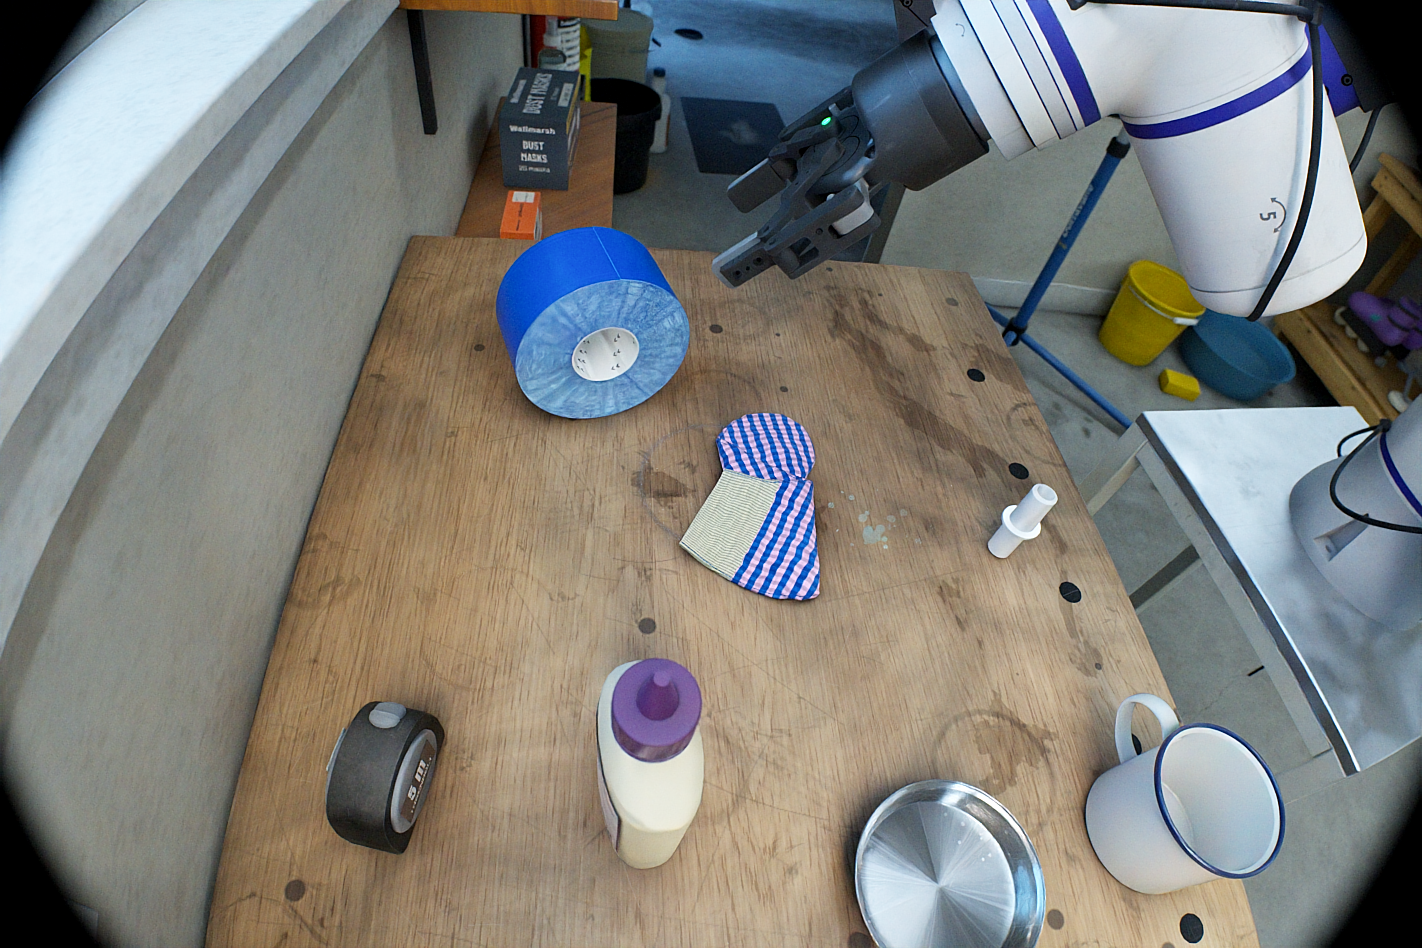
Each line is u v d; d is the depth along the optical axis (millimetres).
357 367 558
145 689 281
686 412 573
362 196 547
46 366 189
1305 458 714
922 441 589
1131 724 446
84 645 241
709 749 403
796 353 640
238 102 294
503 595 447
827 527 518
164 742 293
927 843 373
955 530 532
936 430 600
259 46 310
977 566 513
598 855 359
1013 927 346
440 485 494
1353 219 296
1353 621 575
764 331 654
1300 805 1320
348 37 447
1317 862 1237
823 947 343
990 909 353
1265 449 712
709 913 348
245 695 375
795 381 616
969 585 502
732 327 652
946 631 475
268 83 320
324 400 492
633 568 473
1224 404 2180
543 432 539
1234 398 2207
